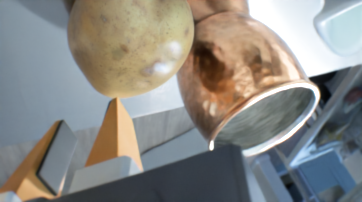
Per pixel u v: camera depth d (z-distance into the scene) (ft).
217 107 0.762
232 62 0.769
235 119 1.029
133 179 0.216
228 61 0.773
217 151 0.209
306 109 0.907
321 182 11.552
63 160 0.407
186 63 0.848
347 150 5.606
